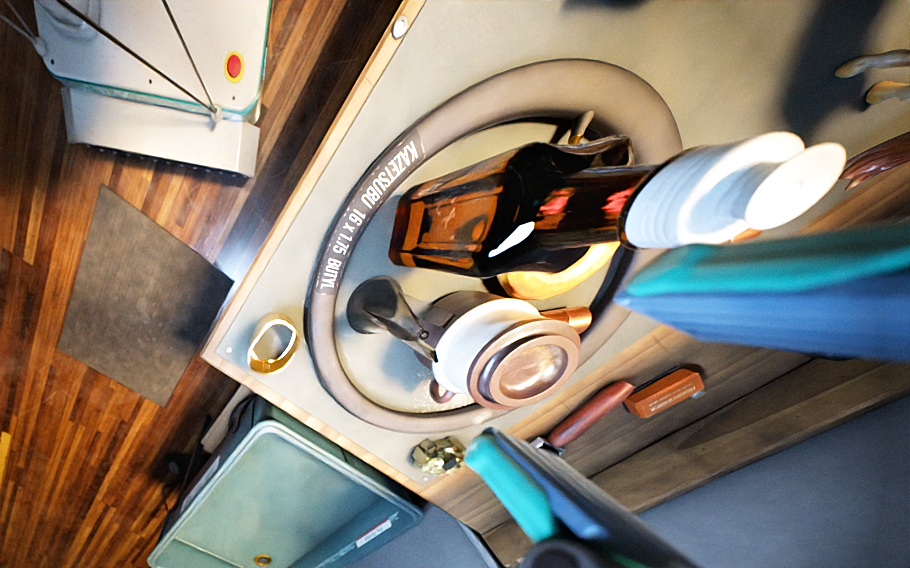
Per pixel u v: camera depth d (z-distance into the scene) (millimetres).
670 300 60
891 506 287
